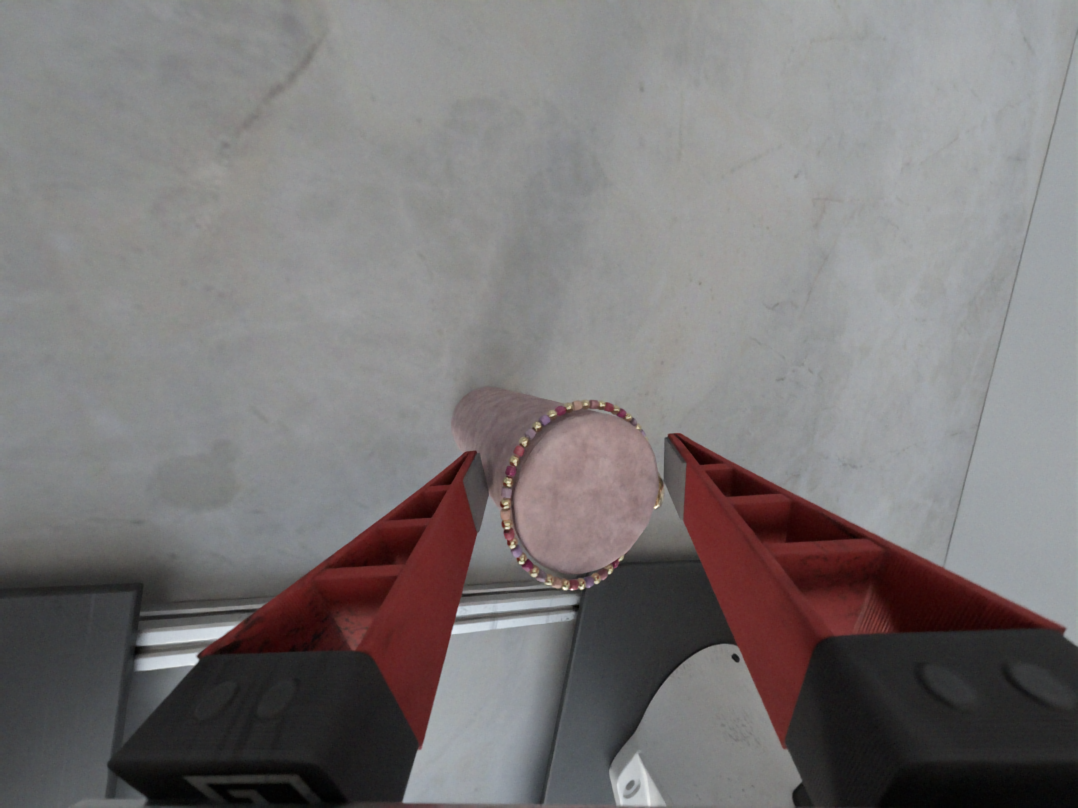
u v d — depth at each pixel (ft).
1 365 0.449
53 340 0.464
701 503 0.267
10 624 0.420
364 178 0.580
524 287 0.712
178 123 0.486
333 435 0.607
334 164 0.562
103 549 0.508
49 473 0.477
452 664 0.747
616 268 0.792
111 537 0.509
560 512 0.301
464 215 0.649
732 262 0.930
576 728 0.795
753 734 0.758
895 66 1.107
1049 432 1.511
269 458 0.574
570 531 0.308
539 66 0.671
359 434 0.623
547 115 0.688
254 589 0.588
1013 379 1.623
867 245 1.162
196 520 0.546
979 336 1.584
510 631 0.794
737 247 0.931
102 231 0.470
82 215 0.461
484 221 0.665
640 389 0.859
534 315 0.727
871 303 1.211
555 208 0.718
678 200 0.837
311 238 0.562
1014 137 1.488
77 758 0.459
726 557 0.229
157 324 0.502
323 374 0.590
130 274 0.485
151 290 0.495
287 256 0.552
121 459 0.504
